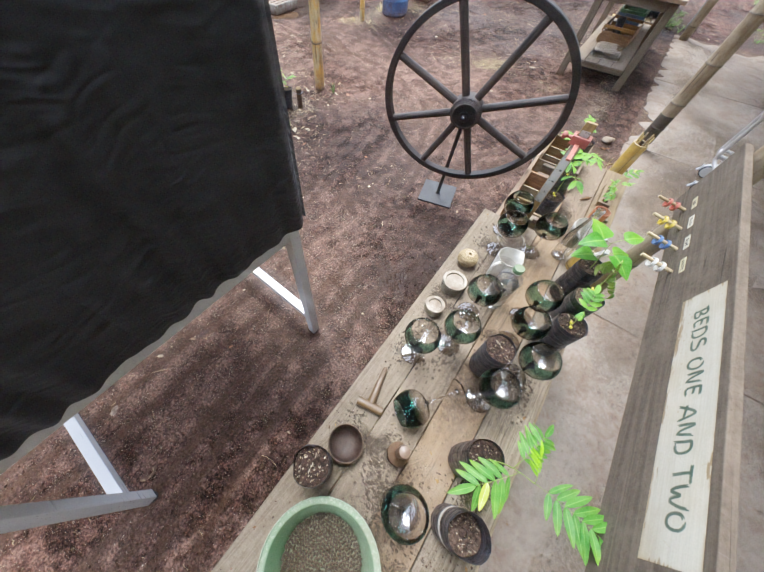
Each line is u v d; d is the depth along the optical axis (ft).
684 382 1.677
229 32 1.593
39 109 1.211
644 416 1.790
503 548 3.977
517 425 2.977
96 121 1.371
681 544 1.222
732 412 1.371
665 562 1.235
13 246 1.363
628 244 6.937
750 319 5.924
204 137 1.800
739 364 1.496
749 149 2.519
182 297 2.388
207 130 1.789
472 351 3.386
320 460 2.310
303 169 8.207
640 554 1.342
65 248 1.551
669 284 2.348
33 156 1.265
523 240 4.303
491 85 5.109
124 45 1.283
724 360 1.540
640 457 1.646
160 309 2.265
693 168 8.548
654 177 8.297
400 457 2.423
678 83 11.425
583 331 2.925
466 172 6.545
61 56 1.181
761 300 6.170
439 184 7.481
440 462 2.791
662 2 9.124
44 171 1.316
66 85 1.230
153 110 1.499
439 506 2.523
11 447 1.922
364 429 2.931
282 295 5.206
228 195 2.179
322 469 2.271
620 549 1.440
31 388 1.803
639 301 6.103
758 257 6.796
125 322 2.063
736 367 1.487
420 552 2.446
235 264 2.619
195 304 2.596
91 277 1.725
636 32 11.210
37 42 1.111
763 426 4.854
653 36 9.618
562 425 4.809
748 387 5.195
